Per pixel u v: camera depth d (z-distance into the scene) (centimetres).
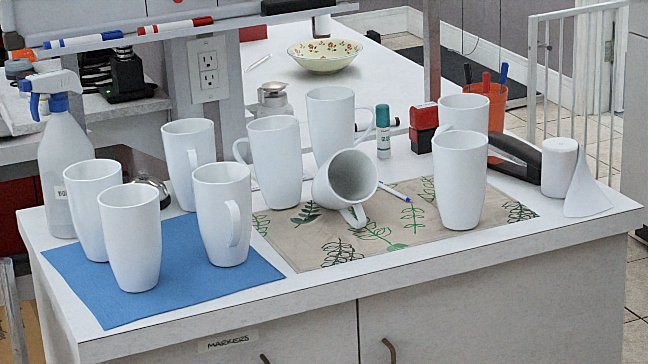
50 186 179.1
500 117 208.1
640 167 364.0
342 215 183.5
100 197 160.9
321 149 199.7
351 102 197.6
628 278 357.4
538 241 177.1
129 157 249.3
